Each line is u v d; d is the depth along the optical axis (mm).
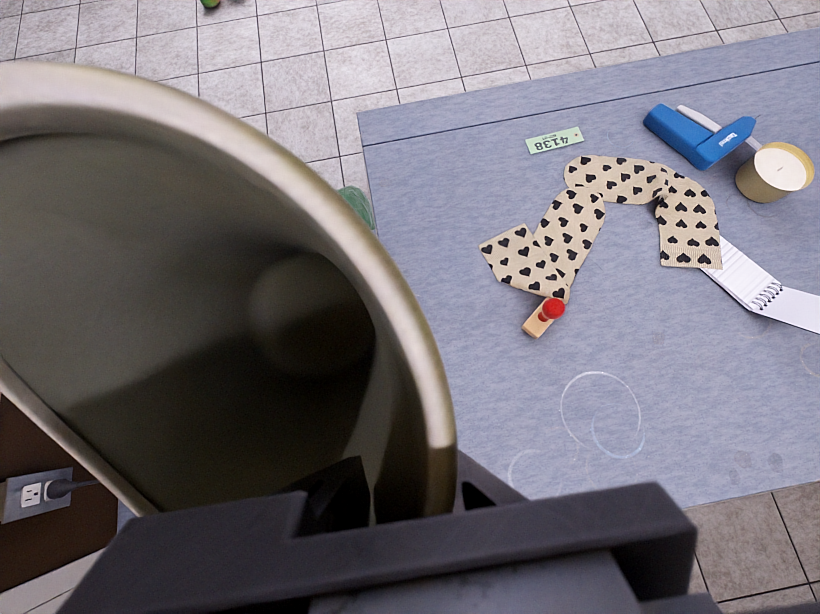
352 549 51
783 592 1173
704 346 492
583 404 478
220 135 62
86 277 125
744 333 495
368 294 74
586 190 557
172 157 83
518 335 505
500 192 567
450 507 75
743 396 473
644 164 568
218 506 62
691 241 529
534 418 475
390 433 113
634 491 53
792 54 618
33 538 674
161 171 92
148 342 161
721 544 1215
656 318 505
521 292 522
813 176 507
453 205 563
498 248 539
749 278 506
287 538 54
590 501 52
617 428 468
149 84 62
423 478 77
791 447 455
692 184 556
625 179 562
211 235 147
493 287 525
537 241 540
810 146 569
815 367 480
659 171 551
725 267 513
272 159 62
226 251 171
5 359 114
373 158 592
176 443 158
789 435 459
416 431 79
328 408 199
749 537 1217
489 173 576
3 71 63
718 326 499
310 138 1715
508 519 52
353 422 163
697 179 561
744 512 1237
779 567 1191
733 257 517
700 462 454
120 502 853
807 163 518
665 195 522
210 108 62
